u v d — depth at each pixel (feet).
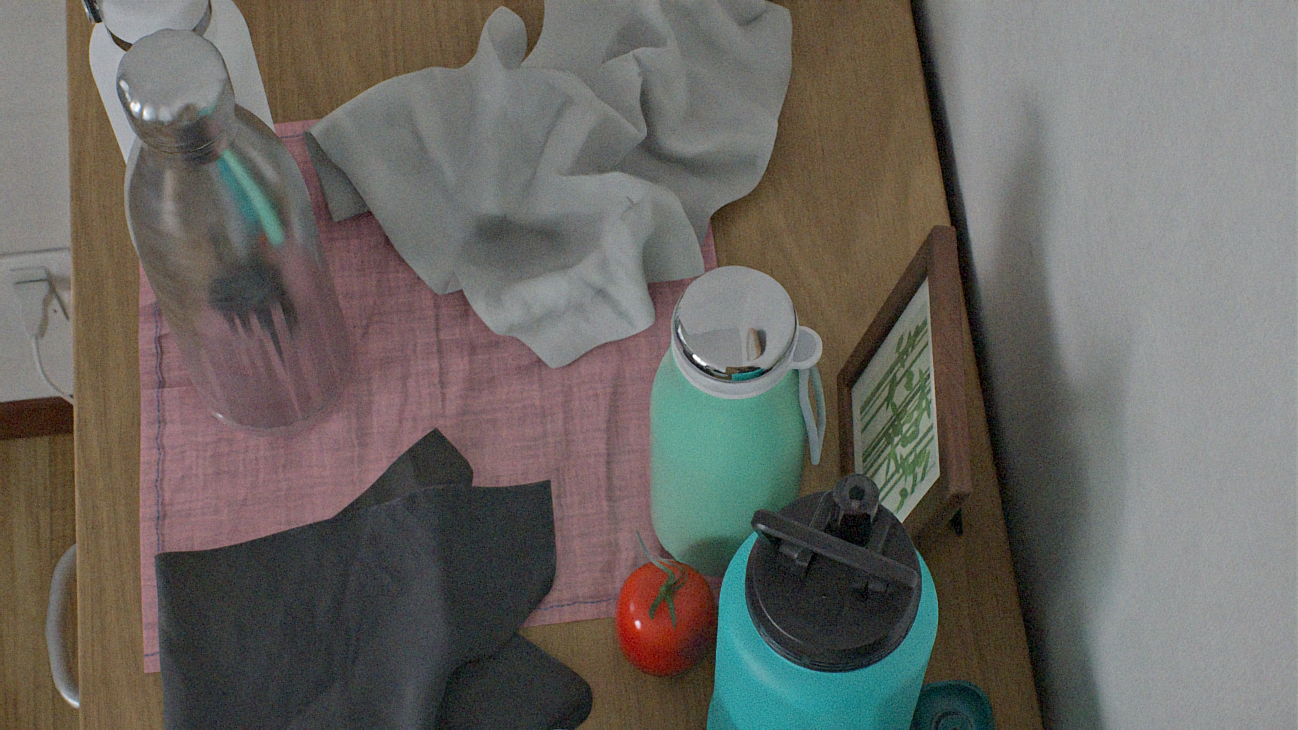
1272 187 2.641
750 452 3.720
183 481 4.248
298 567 4.172
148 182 3.587
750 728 3.628
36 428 7.106
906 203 4.459
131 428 4.293
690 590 3.938
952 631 4.131
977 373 4.326
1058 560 3.961
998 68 4.035
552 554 4.162
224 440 4.279
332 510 4.224
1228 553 2.960
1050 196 3.742
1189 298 3.017
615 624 4.006
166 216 3.610
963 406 3.715
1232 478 2.910
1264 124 2.646
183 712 4.024
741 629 3.452
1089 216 3.500
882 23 4.614
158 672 4.113
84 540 4.209
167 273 3.718
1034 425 4.041
